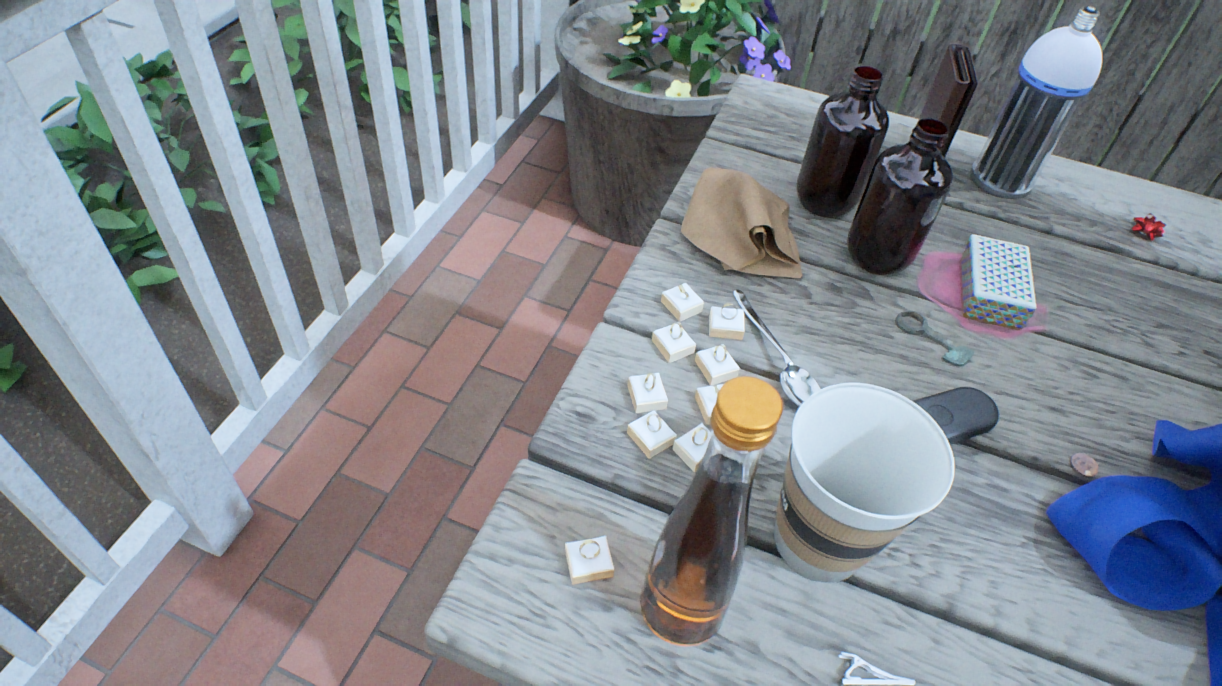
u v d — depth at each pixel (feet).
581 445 1.846
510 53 5.748
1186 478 1.867
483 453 4.710
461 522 4.396
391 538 4.314
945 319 2.178
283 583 4.111
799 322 2.143
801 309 2.176
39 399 4.811
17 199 2.476
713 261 2.286
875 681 1.500
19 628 3.162
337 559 4.215
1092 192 2.607
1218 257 2.419
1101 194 2.602
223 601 4.030
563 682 1.491
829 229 2.408
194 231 3.377
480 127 5.837
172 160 5.826
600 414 1.908
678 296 2.119
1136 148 5.583
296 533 4.301
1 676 3.277
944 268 2.317
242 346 3.941
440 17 4.827
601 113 5.122
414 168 6.501
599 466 1.811
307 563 4.191
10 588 4.027
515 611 1.577
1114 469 1.874
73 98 5.666
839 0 5.689
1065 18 5.194
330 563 4.198
